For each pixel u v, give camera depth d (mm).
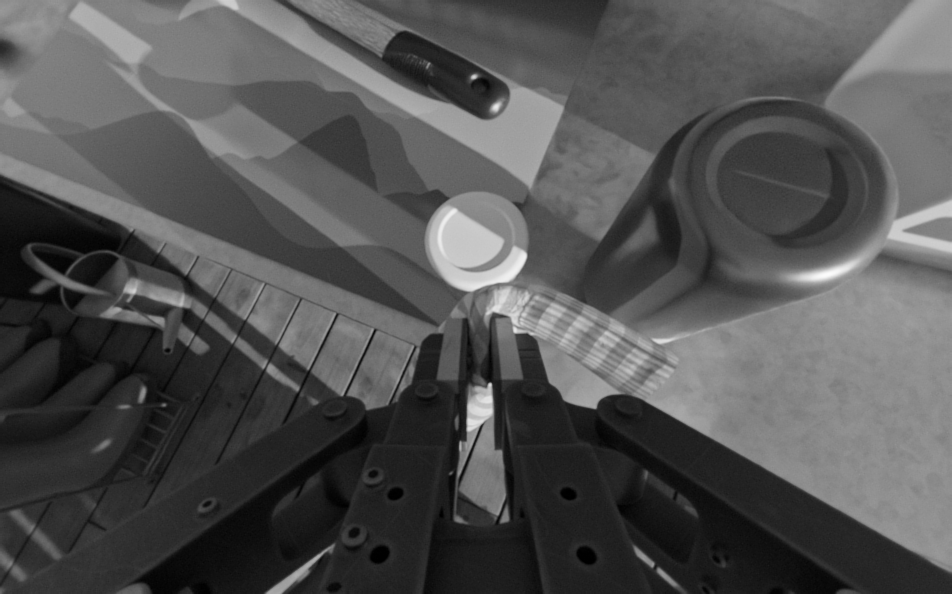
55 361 1083
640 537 78
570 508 55
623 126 306
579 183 298
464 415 98
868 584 50
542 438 74
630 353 110
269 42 351
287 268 301
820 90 299
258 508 65
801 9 317
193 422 1132
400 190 306
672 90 310
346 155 318
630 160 299
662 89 311
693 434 74
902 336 255
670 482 69
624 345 110
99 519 1092
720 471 66
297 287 297
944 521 231
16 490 831
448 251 222
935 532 230
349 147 319
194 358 1177
